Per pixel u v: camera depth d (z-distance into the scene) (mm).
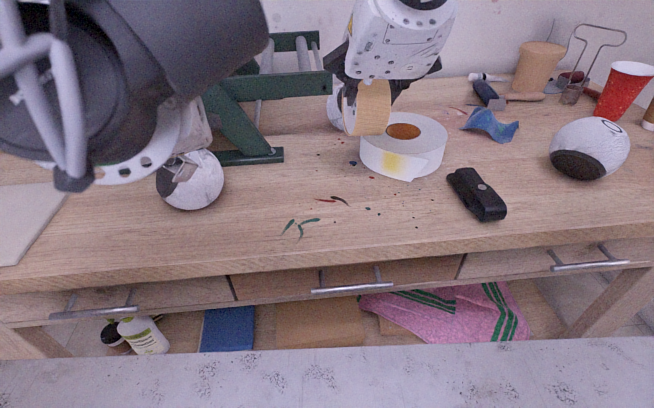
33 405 319
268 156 635
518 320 1006
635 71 696
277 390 323
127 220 530
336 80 934
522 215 512
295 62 891
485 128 679
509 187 565
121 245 489
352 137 708
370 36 314
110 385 331
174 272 472
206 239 493
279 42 774
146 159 206
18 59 94
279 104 844
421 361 340
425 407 308
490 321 1023
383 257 494
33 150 115
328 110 697
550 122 732
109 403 318
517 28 886
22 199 567
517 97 805
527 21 876
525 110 780
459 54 917
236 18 126
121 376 337
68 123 104
